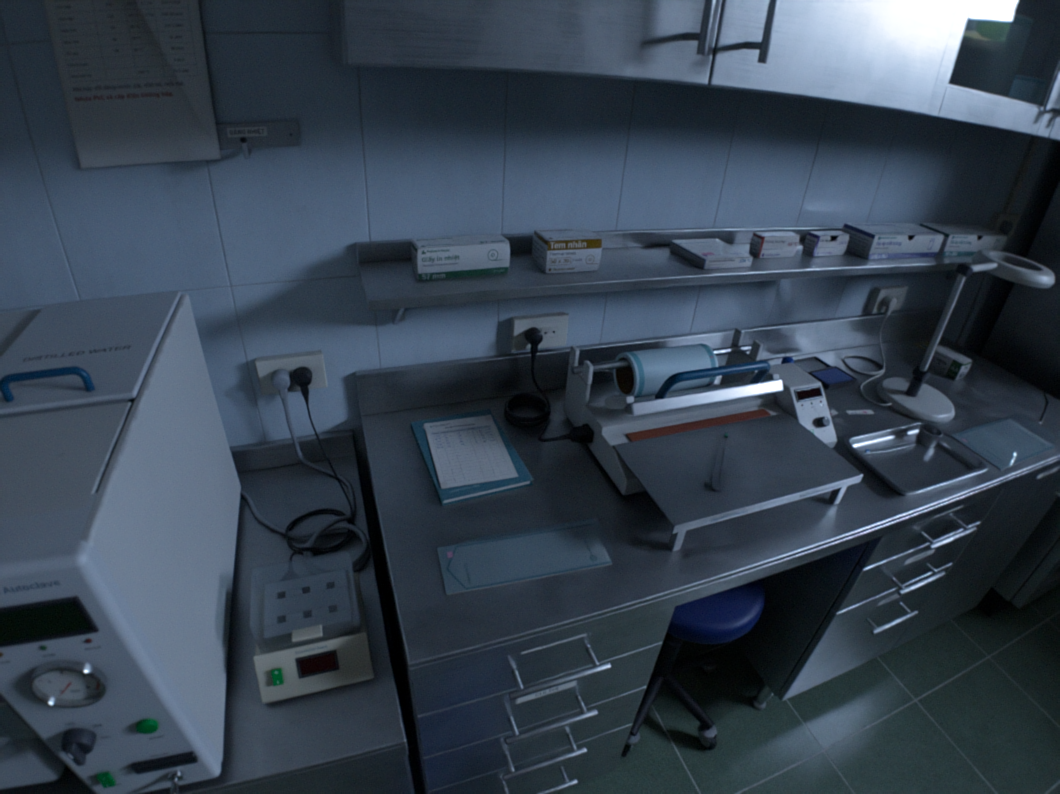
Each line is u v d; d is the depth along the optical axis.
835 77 0.738
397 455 1.051
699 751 1.441
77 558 0.403
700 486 0.917
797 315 1.469
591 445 1.079
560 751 1.079
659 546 0.896
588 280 0.978
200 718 0.591
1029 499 1.337
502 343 1.199
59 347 0.655
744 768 1.402
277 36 0.775
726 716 1.529
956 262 1.305
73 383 0.589
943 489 1.055
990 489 1.098
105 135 0.752
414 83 0.877
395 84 0.868
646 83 1.004
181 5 0.704
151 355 0.657
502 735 0.954
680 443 1.016
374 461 1.032
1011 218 1.553
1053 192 1.604
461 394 1.209
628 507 0.970
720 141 1.119
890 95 0.784
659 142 1.076
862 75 0.750
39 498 0.448
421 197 0.979
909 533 1.119
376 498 0.950
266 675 0.718
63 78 0.695
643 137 1.059
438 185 0.978
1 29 0.640
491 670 0.822
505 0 0.559
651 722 1.509
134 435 0.548
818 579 1.249
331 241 0.965
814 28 0.688
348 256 0.989
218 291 0.940
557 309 1.201
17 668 0.431
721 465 0.968
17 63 0.668
